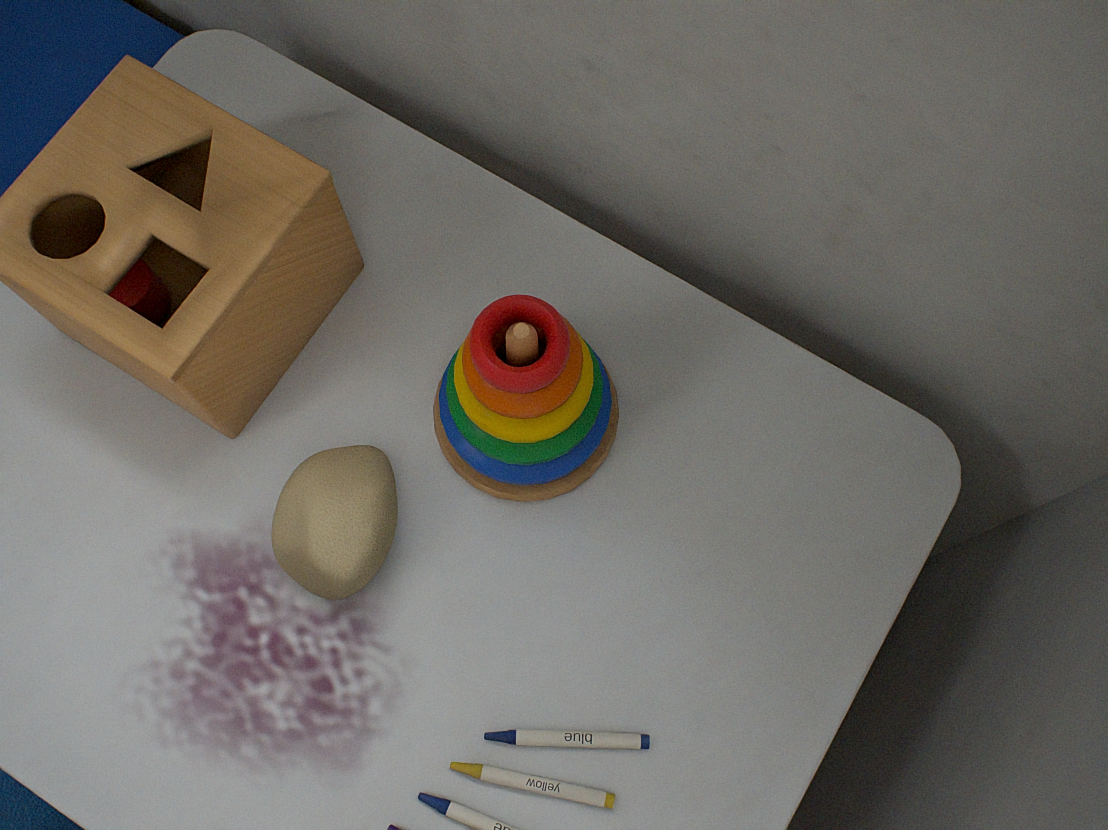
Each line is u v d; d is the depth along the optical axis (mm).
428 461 620
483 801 564
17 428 624
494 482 604
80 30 826
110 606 593
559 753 572
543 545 606
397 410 630
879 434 628
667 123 593
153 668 583
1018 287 542
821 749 574
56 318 578
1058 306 537
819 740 575
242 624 591
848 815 753
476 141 747
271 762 569
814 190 569
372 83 760
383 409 630
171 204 542
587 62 586
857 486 618
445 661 586
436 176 677
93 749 570
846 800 778
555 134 675
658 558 604
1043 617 618
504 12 589
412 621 592
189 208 542
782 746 574
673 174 636
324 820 561
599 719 577
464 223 667
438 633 591
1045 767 509
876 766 756
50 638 588
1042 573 661
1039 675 577
